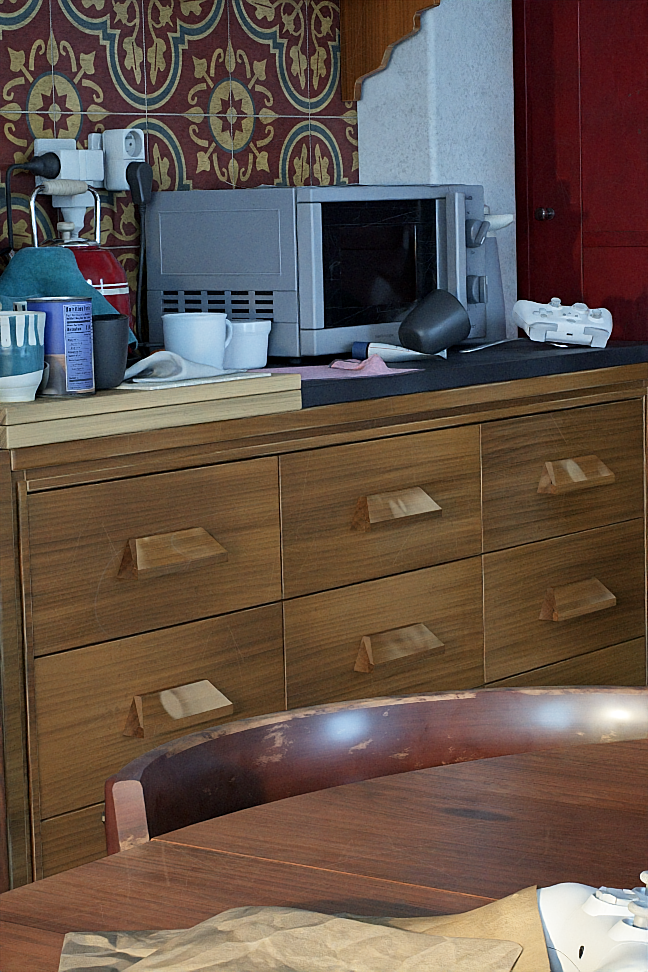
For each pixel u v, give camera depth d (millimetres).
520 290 4678
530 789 1549
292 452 3122
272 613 3098
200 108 3777
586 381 3640
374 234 3594
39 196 3509
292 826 1473
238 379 2982
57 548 2782
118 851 1582
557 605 3583
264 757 1674
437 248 3704
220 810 1635
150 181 3580
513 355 3593
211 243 3577
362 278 3576
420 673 3363
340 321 3523
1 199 3450
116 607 2866
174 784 1582
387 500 3250
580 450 3662
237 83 3843
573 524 3657
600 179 4566
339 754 1715
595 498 3703
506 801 1520
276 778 1682
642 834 1434
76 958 1221
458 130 4059
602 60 4535
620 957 1059
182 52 3737
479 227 3753
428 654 3317
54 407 2711
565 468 3594
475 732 1747
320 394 3125
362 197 3546
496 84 4141
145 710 2883
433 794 1543
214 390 2926
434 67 3998
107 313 3123
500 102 4153
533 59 4623
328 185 3686
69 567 2799
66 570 2795
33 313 2707
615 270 4568
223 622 3022
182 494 2948
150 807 1528
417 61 4008
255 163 3889
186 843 1440
